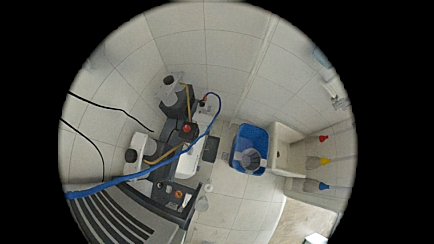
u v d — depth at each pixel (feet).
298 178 1.962
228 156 2.807
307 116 1.285
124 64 0.556
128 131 1.135
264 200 2.442
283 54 0.541
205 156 2.830
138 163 0.822
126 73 0.670
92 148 0.543
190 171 1.837
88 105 0.365
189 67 1.317
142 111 1.317
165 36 0.637
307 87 0.742
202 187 2.643
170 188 1.992
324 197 0.817
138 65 0.771
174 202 1.962
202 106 1.541
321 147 1.263
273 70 0.877
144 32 0.428
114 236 0.214
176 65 1.281
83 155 0.416
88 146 0.481
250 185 2.590
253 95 1.617
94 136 0.551
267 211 2.337
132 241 0.272
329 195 0.695
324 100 0.652
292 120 1.717
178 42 0.778
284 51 0.491
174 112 1.417
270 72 0.940
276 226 2.134
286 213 2.218
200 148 2.065
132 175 0.549
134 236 0.317
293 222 2.052
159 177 1.175
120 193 0.696
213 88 1.796
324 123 1.042
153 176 1.062
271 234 2.059
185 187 2.040
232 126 3.020
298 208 2.185
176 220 0.732
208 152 2.852
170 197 1.991
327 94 0.516
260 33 0.420
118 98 0.748
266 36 0.355
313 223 1.762
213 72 1.357
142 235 0.368
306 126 1.575
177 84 1.183
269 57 0.704
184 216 0.805
